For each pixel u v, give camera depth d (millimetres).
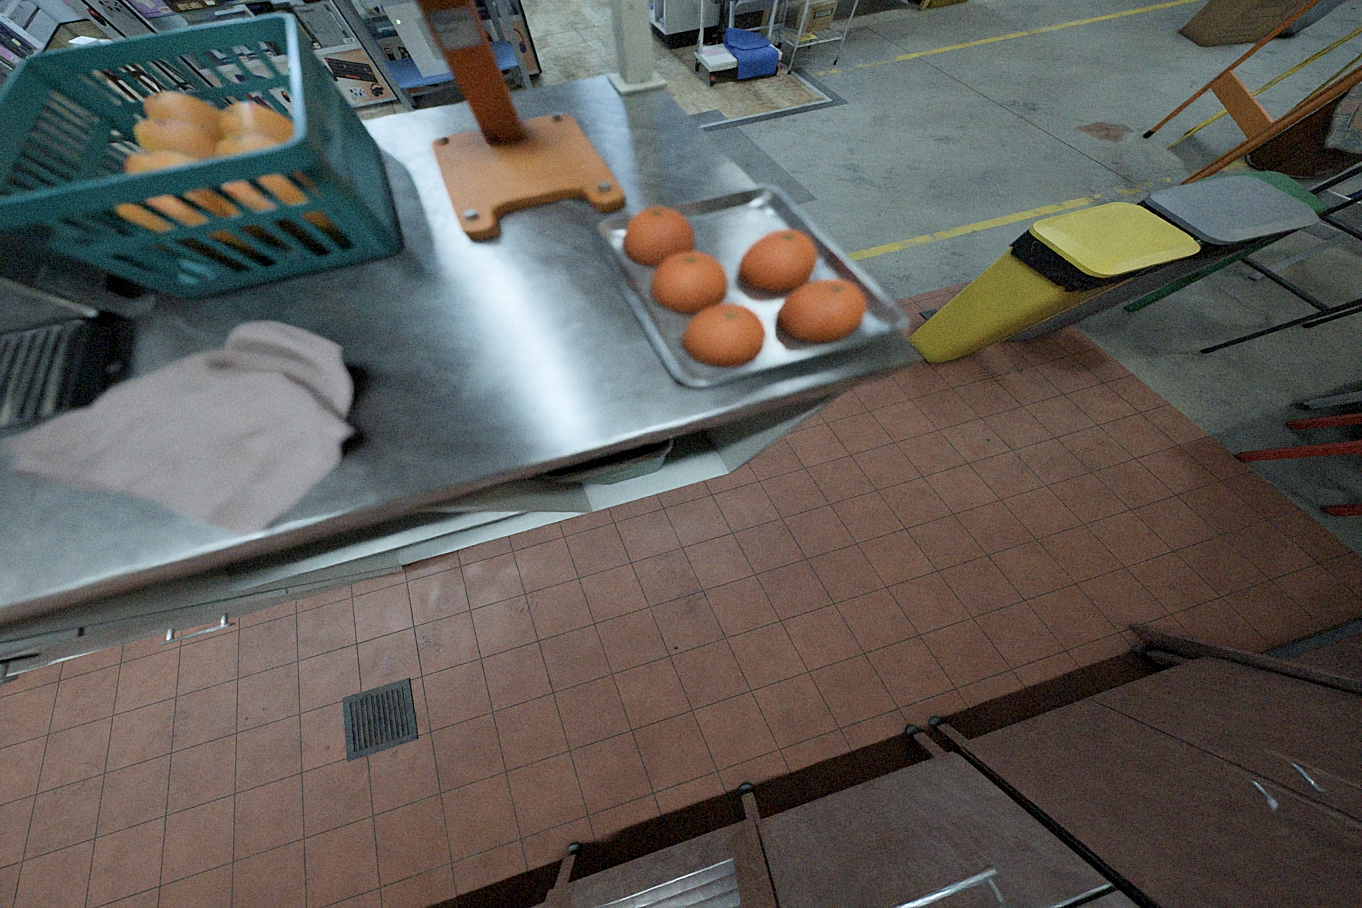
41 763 909
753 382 248
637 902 625
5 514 230
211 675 974
